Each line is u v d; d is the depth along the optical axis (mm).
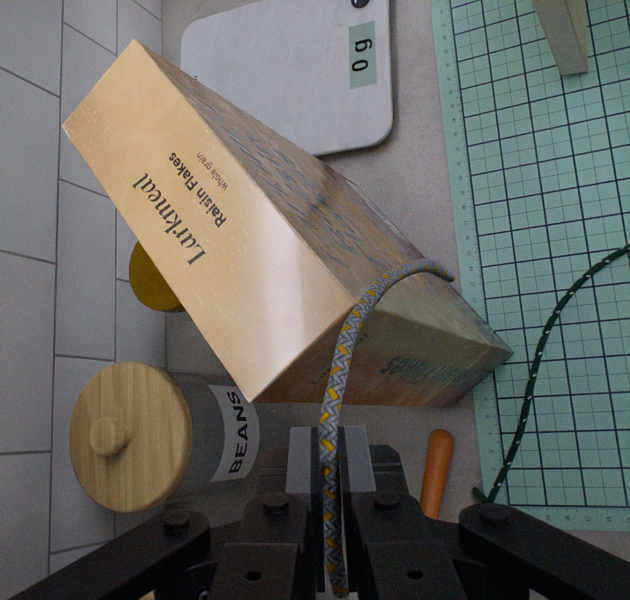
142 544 132
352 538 149
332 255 348
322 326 312
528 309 557
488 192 589
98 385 537
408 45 652
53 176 625
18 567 531
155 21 798
